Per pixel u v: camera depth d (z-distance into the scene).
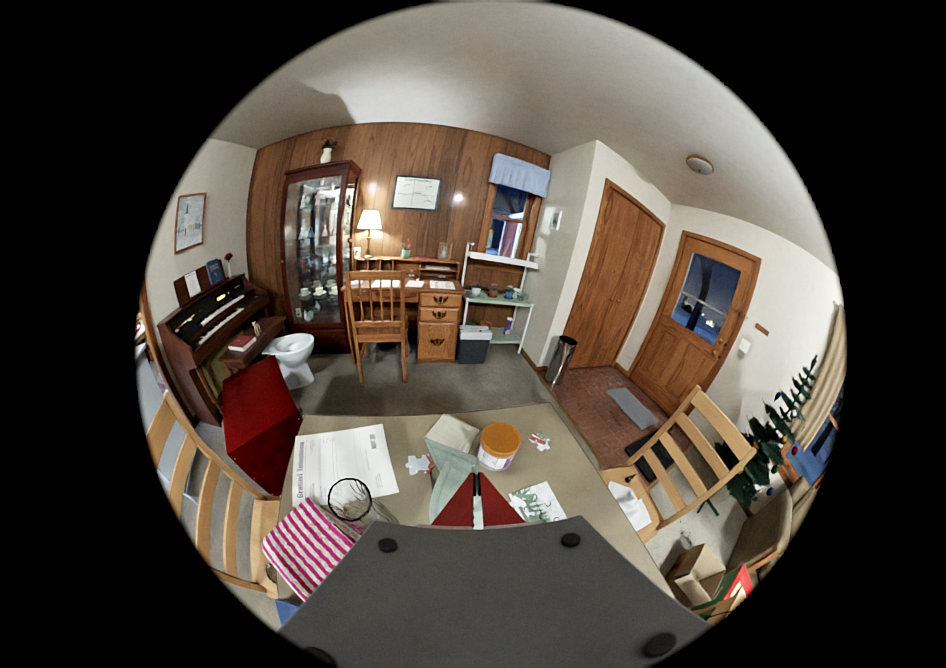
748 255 0.790
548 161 1.673
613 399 2.001
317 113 0.488
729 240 0.964
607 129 0.816
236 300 0.853
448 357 2.006
